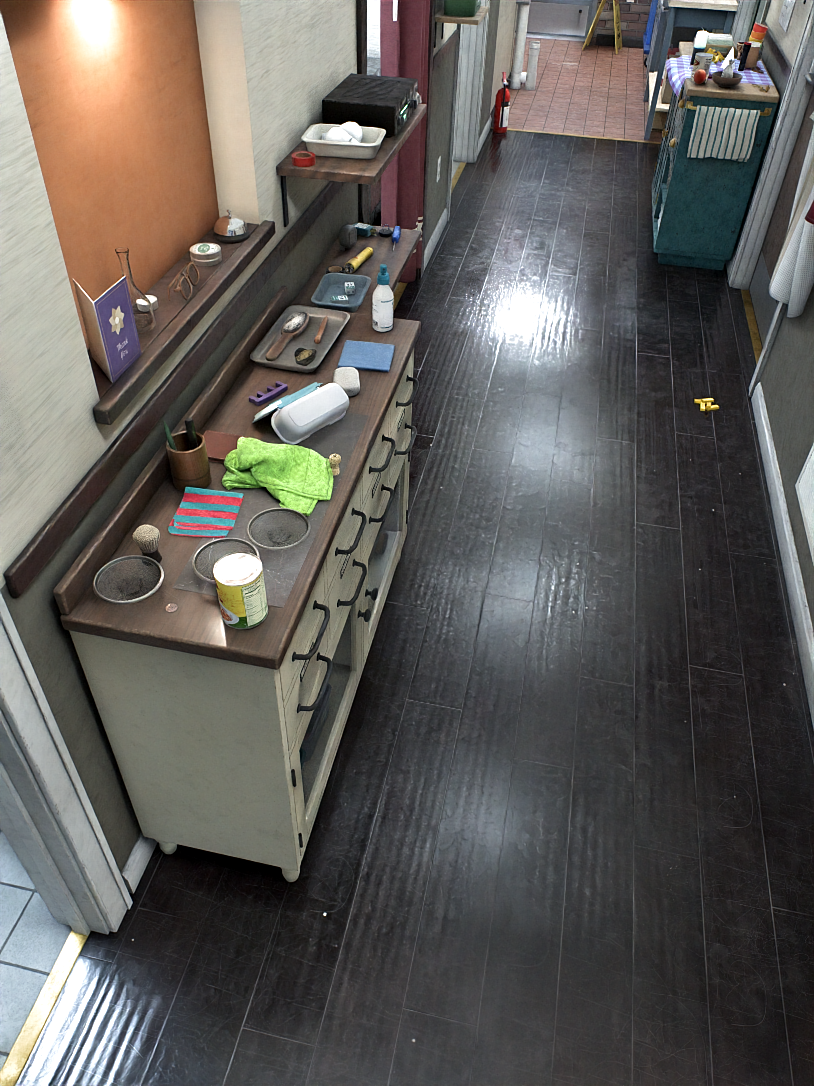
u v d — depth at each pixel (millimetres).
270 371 1932
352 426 1771
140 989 1696
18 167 1096
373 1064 1607
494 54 5879
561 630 2466
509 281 4260
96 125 1427
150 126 1603
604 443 3198
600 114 6624
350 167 2023
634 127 6380
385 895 1855
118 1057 1604
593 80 7443
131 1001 1679
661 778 2099
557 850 1947
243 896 1845
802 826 2010
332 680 2152
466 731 2189
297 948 1765
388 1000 1693
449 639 2428
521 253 4530
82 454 1365
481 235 4703
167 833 1801
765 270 3953
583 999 1705
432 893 1862
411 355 2158
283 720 1446
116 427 1461
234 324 1922
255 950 1759
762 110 3888
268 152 1958
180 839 1807
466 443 3173
